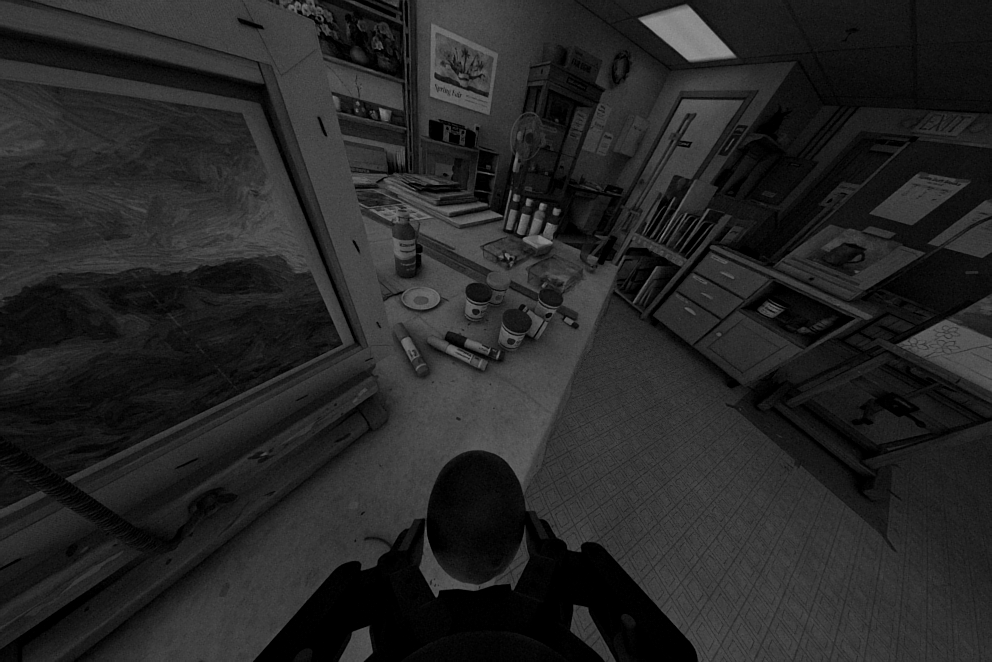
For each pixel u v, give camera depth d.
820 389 1.357
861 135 2.461
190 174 0.121
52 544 0.122
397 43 1.842
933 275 1.369
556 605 0.086
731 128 2.535
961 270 1.289
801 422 1.410
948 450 1.592
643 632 0.068
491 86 2.373
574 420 1.150
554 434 1.070
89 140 0.097
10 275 0.093
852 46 1.710
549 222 0.908
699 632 0.670
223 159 0.129
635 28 2.344
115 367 0.124
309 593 0.186
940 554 0.989
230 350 0.162
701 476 1.059
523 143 2.330
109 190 0.105
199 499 0.152
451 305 0.528
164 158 0.113
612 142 3.368
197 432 0.158
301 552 0.202
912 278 1.434
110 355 0.121
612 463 1.021
